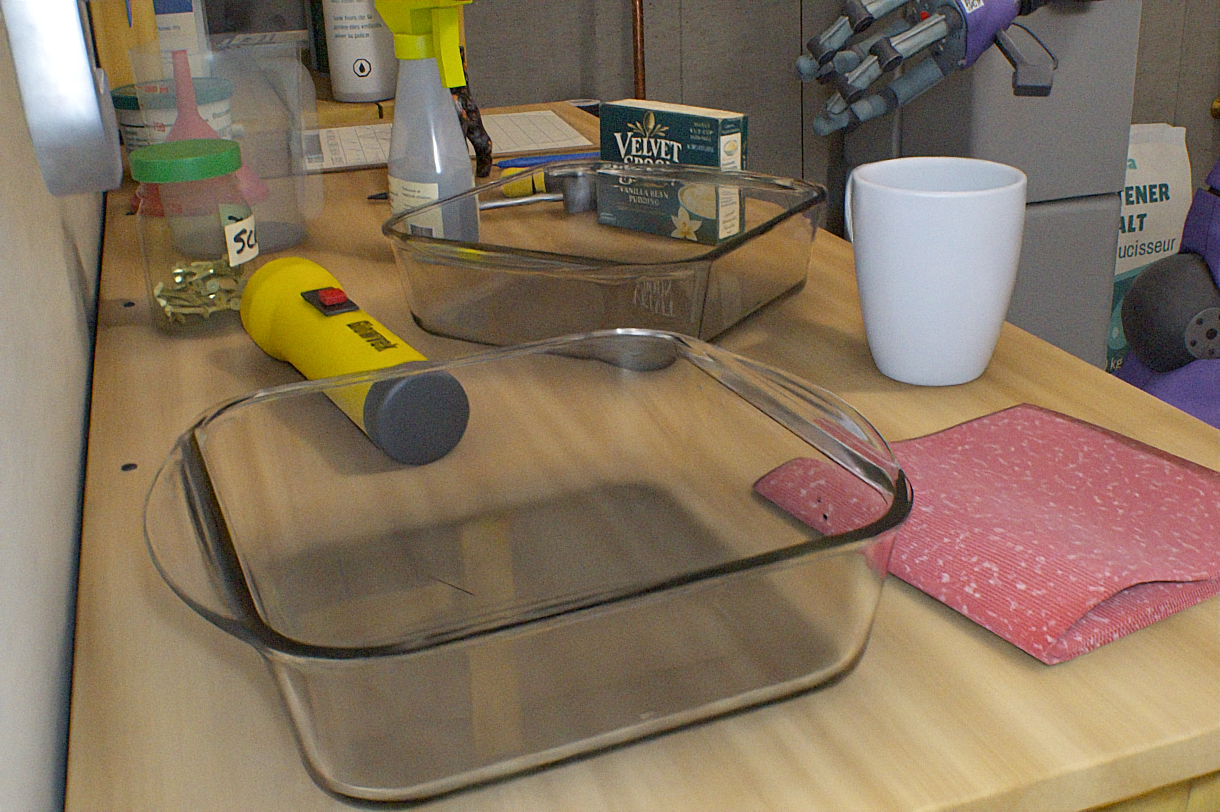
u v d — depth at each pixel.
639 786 0.388
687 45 2.603
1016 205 0.633
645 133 0.935
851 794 0.381
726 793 0.384
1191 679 0.426
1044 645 0.431
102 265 0.947
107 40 1.391
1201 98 3.045
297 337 0.671
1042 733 0.403
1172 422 0.617
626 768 0.396
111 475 0.607
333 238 0.988
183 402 0.689
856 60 0.970
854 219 0.663
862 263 0.661
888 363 0.674
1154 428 0.611
